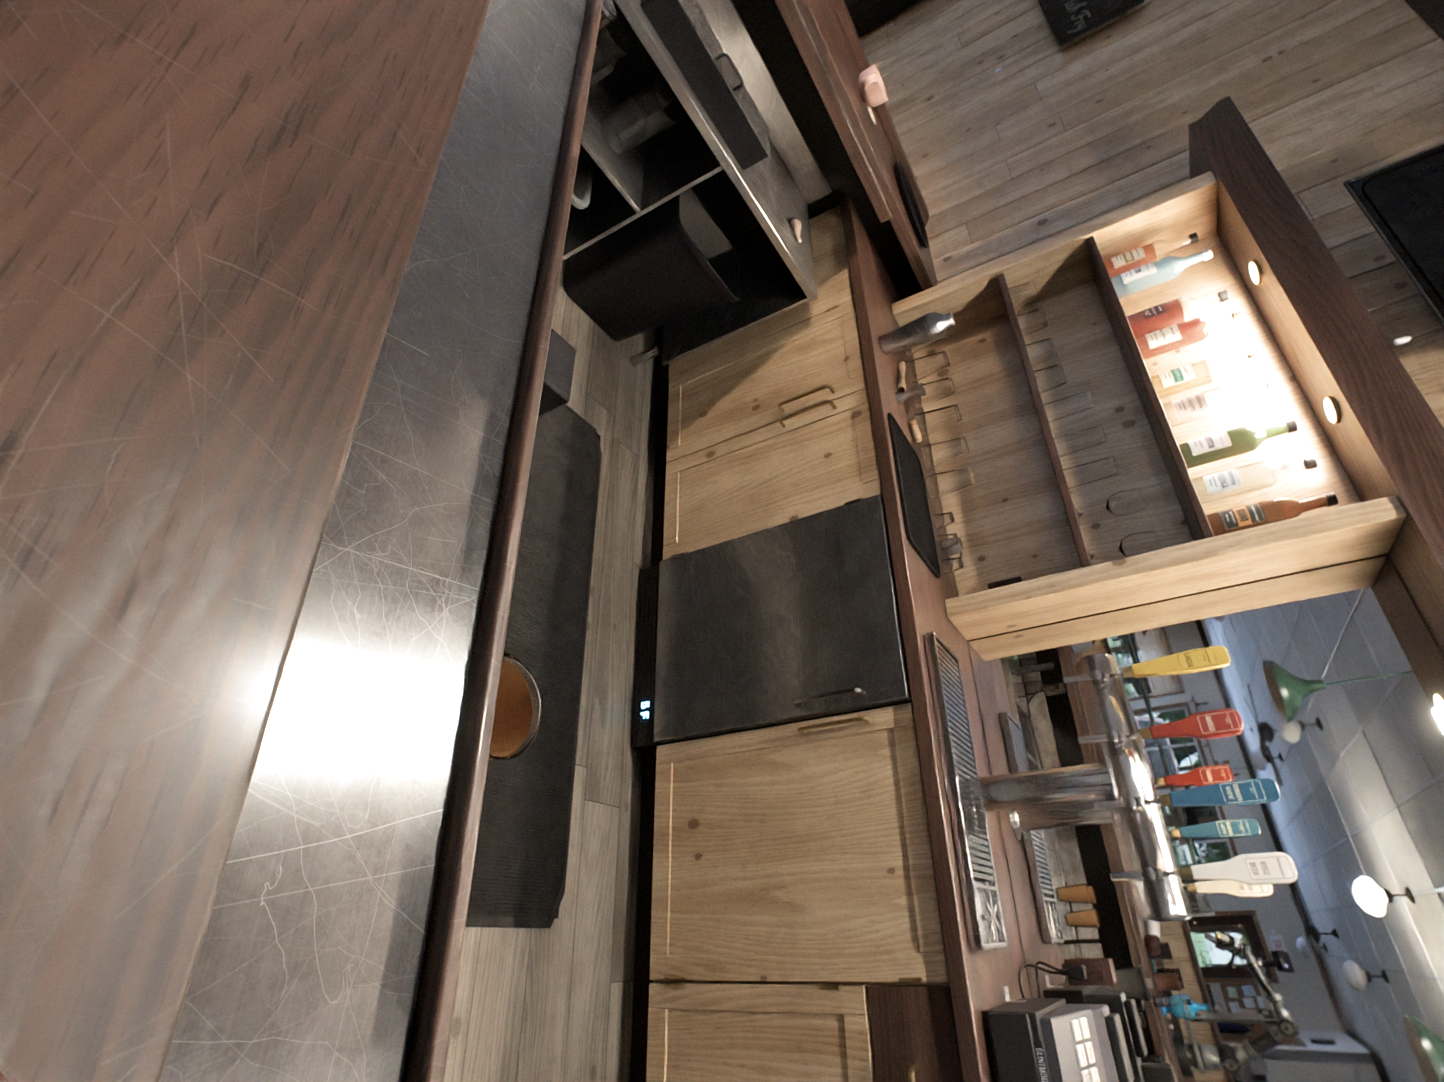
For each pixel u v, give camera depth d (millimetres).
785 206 2385
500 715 630
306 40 367
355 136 379
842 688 1832
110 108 273
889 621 1843
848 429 2210
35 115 251
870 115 2547
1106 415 2401
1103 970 1754
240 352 293
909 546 1966
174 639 245
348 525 347
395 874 321
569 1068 1633
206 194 298
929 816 1595
